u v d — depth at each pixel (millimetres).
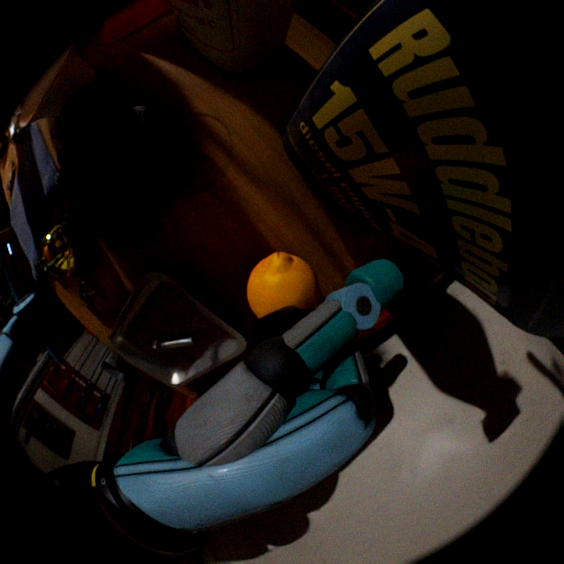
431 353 146
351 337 56
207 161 122
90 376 916
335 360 61
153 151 98
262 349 51
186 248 155
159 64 57
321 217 160
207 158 121
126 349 186
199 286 175
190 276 168
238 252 165
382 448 108
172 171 114
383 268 64
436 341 150
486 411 59
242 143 120
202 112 99
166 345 188
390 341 194
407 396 134
